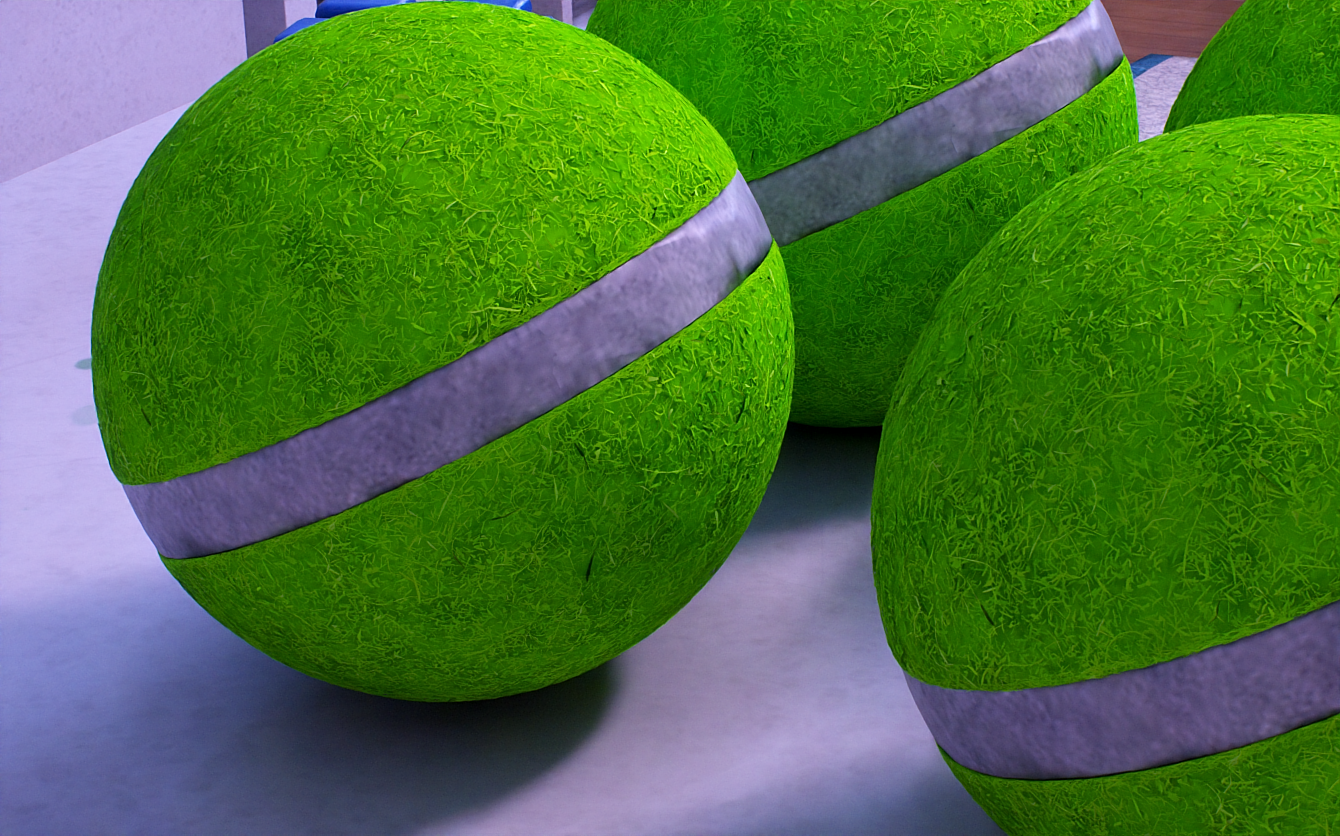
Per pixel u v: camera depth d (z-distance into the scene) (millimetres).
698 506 327
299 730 349
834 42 384
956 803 328
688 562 332
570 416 311
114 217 537
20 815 332
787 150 384
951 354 282
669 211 321
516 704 354
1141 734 262
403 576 316
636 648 367
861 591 380
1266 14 368
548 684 343
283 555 317
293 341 309
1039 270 276
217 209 317
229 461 315
